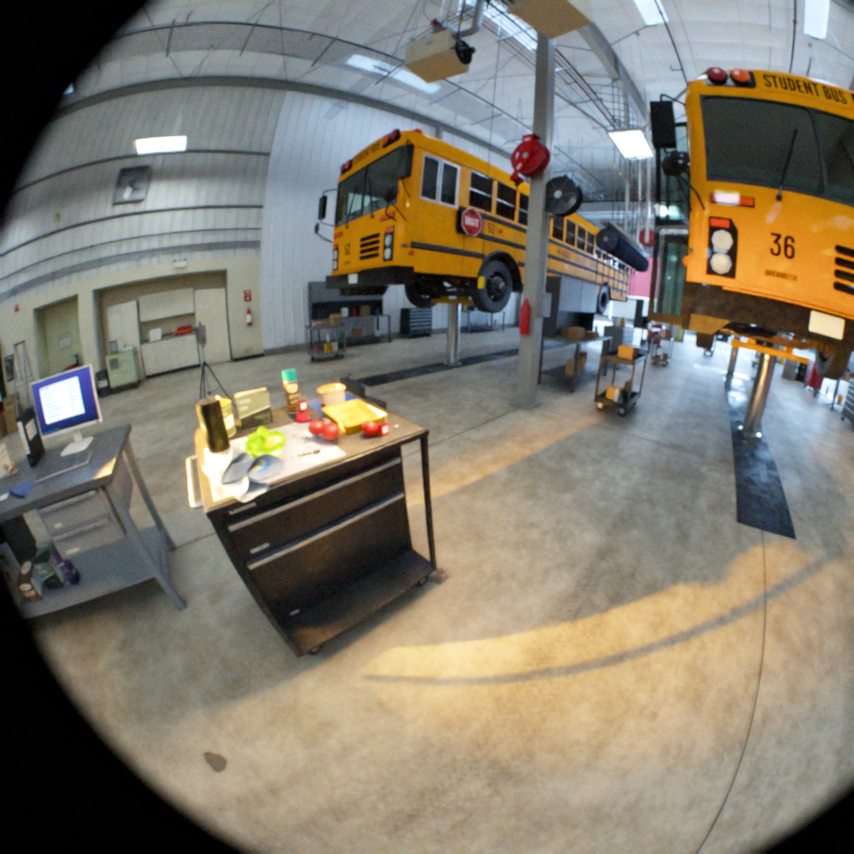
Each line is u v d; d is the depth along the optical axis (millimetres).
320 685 827
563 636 1246
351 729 670
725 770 378
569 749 675
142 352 4240
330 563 1167
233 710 517
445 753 650
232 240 5382
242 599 1112
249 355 6600
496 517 2158
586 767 583
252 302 6328
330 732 625
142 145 1772
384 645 1118
